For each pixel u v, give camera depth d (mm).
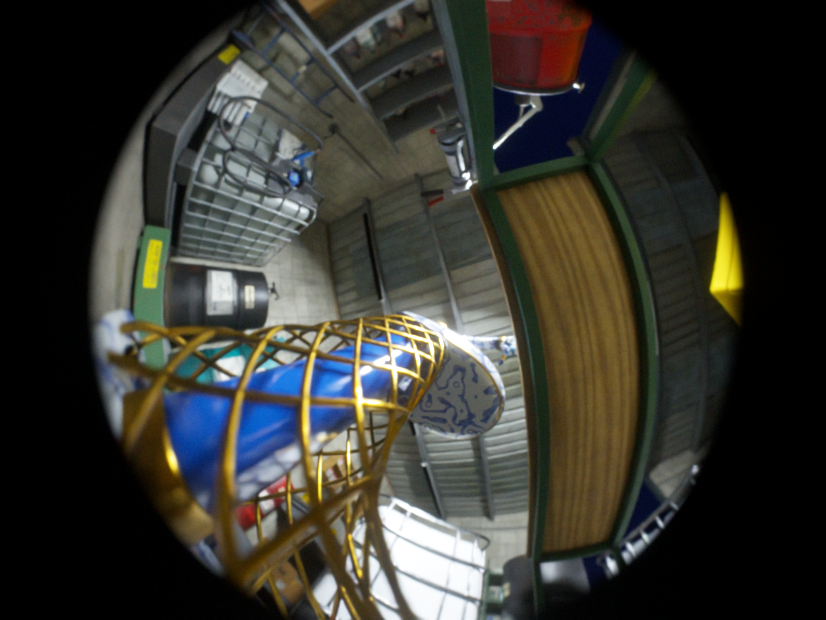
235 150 613
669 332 1209
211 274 870
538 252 458
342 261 3096
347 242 3080
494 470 2171
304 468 72
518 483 2029
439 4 84
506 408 2210
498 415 468
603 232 369
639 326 311
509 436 2158
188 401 74
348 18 450
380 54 798
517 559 447
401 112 1281
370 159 2073
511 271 463
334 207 2836
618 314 353
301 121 1197
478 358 506
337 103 1164
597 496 298
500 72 239
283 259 2176
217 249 1106
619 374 340
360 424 136
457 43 117
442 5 85
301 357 299
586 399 382
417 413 540
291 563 675
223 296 935
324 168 1954
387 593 322
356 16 449
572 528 307
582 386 392
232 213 875
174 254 794
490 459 2211
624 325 342
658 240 1292
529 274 470
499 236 480
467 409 482
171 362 51
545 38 114
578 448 371
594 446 347
